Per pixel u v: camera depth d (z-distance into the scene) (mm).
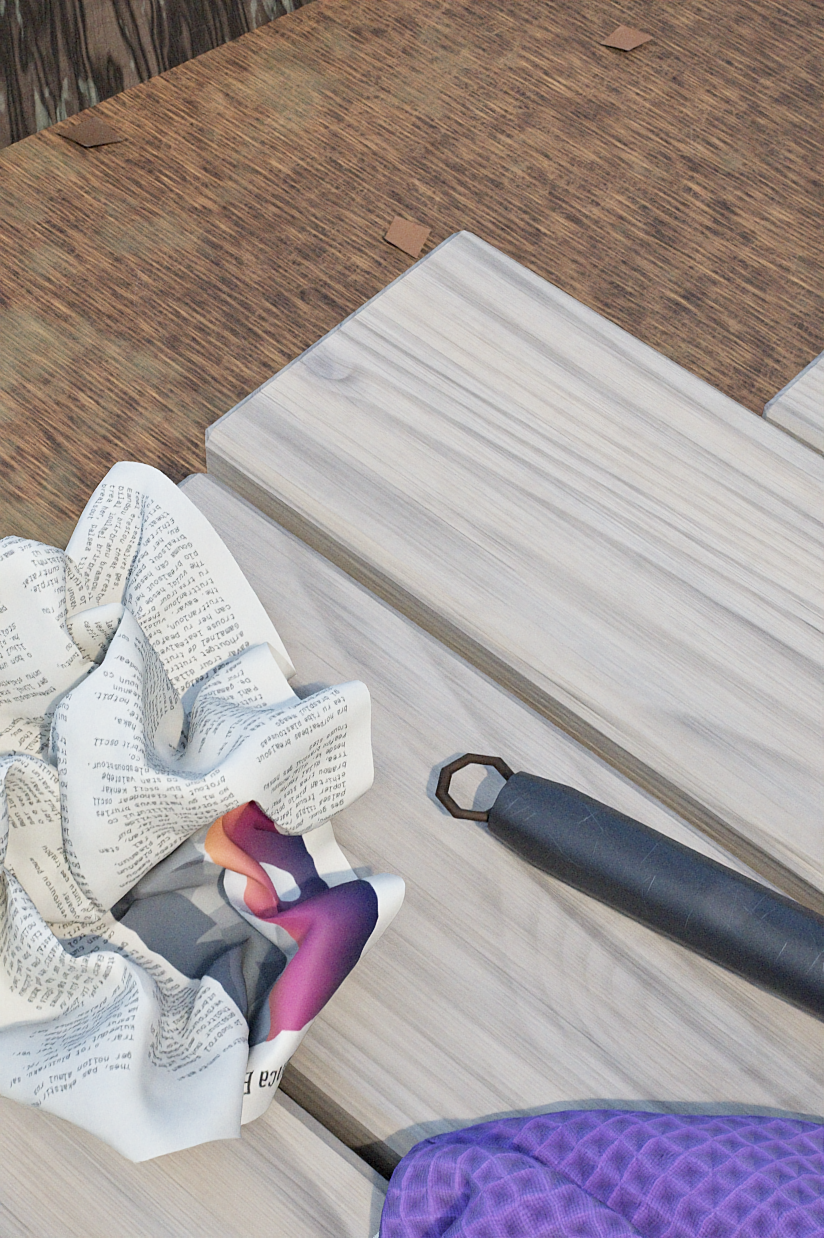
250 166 1935
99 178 1921
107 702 642
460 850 698
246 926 679
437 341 820
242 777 638
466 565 762
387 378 809
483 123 1974
